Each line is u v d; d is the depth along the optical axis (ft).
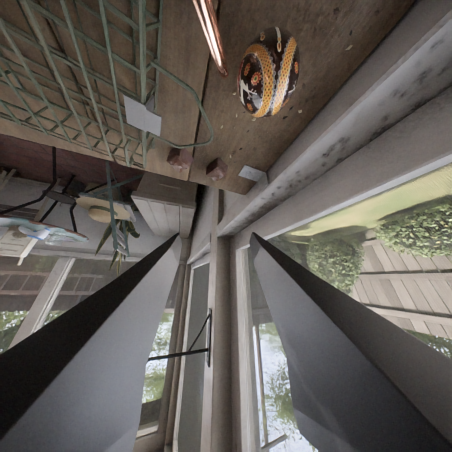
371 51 0.299
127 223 4.276
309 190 0.618
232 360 1.005
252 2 0.247
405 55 0.251
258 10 0.255
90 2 0.246
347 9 0.249
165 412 3.207
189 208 2.830
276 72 0.211
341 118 0.364
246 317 1.132
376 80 0.292
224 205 1.683
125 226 4.197
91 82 0.361
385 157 0.375
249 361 0.983
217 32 0.229
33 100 0.396
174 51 0.309
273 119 0.451
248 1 0.246
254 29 0.277
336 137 0.413
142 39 0.214
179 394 3.157
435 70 0.263
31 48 0.298
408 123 0.338
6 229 2.443
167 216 3.266
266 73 0.215
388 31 0.270
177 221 3.504
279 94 0.232
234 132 0.499
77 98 0.395
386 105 0.326
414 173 0.330
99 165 3.712
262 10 0.255
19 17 0.258
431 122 0.301
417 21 0.238
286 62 0.206
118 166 3.753
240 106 0.418
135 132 0.500
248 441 0.805
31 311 3.097
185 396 2.820
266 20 0.266
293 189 0.674
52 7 0.249
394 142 0.360
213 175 0.622
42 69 0.333
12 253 2.277
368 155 0.415
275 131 0.490
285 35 0.203
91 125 0.472
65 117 0.412
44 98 0.286
